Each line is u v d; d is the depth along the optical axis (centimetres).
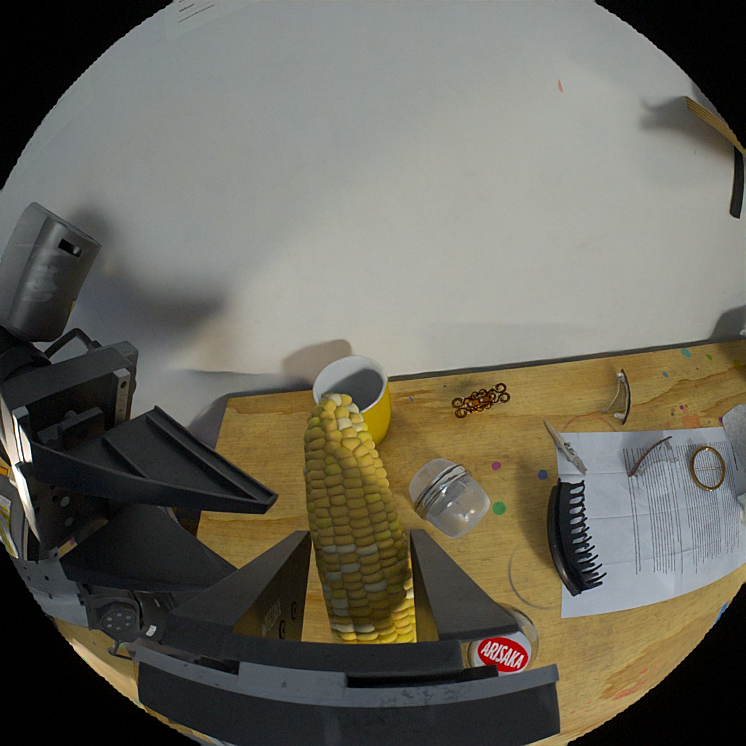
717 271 38.8
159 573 13.9
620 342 51.4
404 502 43.1
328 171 32.8
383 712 5.2
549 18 19.0
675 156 27.5
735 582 22.5
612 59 20.8
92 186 30.1
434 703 5.3
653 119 24.9
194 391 60.4
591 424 44.9
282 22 20.7
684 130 24.4
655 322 47.7
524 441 45.5
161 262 39.7
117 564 12.8
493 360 54.6
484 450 45.7
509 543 37.6
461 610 7.9
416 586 12.6
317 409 17.0
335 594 14.1
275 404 56.1
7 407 8.1
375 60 24.4
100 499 13.8
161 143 28.3
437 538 39.6
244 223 36.7
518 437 46.0
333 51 23.5
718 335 49.3
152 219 35.0
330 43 22.9
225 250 39.2
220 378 57.5
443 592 9.1
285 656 5.9
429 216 36.8
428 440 48.1
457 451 46.3
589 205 34.5
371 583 13.9
